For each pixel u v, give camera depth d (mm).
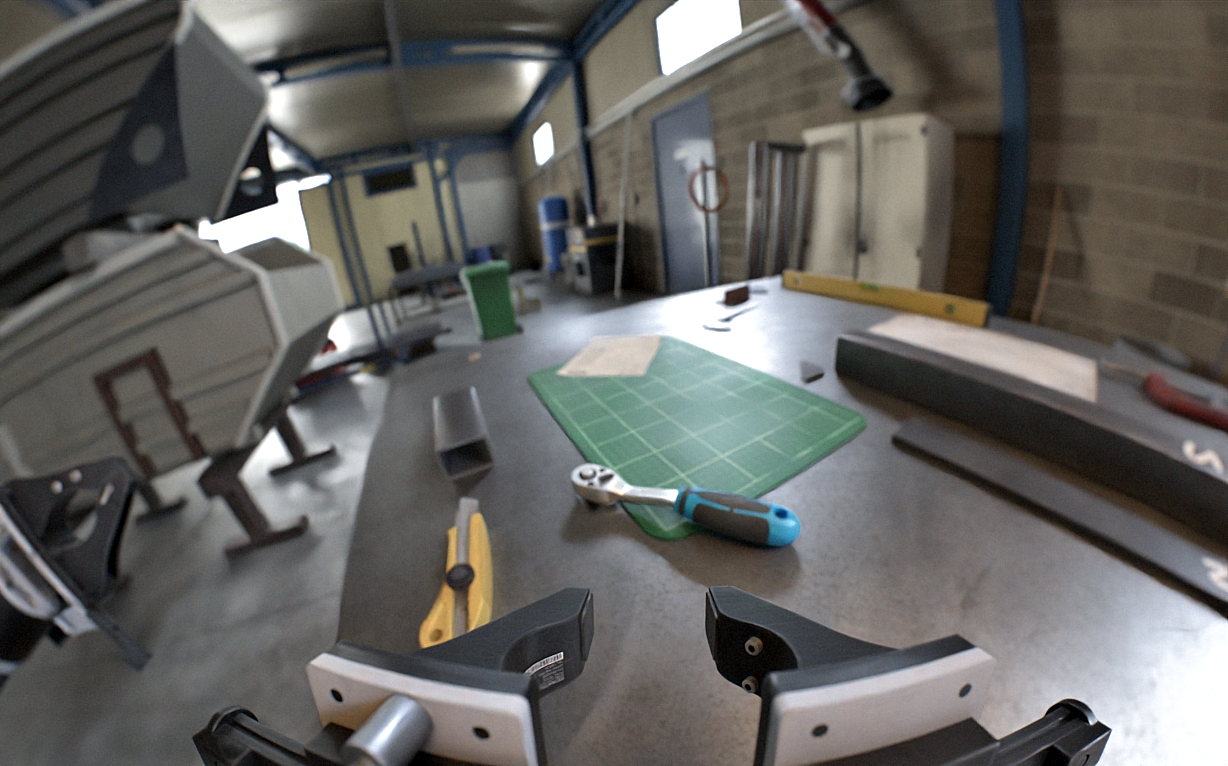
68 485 76
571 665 92
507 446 431
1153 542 147
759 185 2284
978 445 308
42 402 537
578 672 94
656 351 668
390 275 10278
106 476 96
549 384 582
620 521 306
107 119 474
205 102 875
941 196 1815
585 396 529
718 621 97
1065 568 175
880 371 448
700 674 183
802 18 1989
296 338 1297
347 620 216
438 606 215
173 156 694
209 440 1075
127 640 84
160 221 986
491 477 378
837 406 430
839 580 225
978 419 343
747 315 839
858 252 2215
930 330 649
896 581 213
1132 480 196
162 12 425
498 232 11544
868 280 2222
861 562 234
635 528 297
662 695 174
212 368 1018
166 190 900
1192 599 100
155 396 877
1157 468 173
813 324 739
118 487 101
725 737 149
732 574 246
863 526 264
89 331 654
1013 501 246
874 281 2190
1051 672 122
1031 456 288
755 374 538
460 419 420
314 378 3465
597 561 269
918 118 1544
